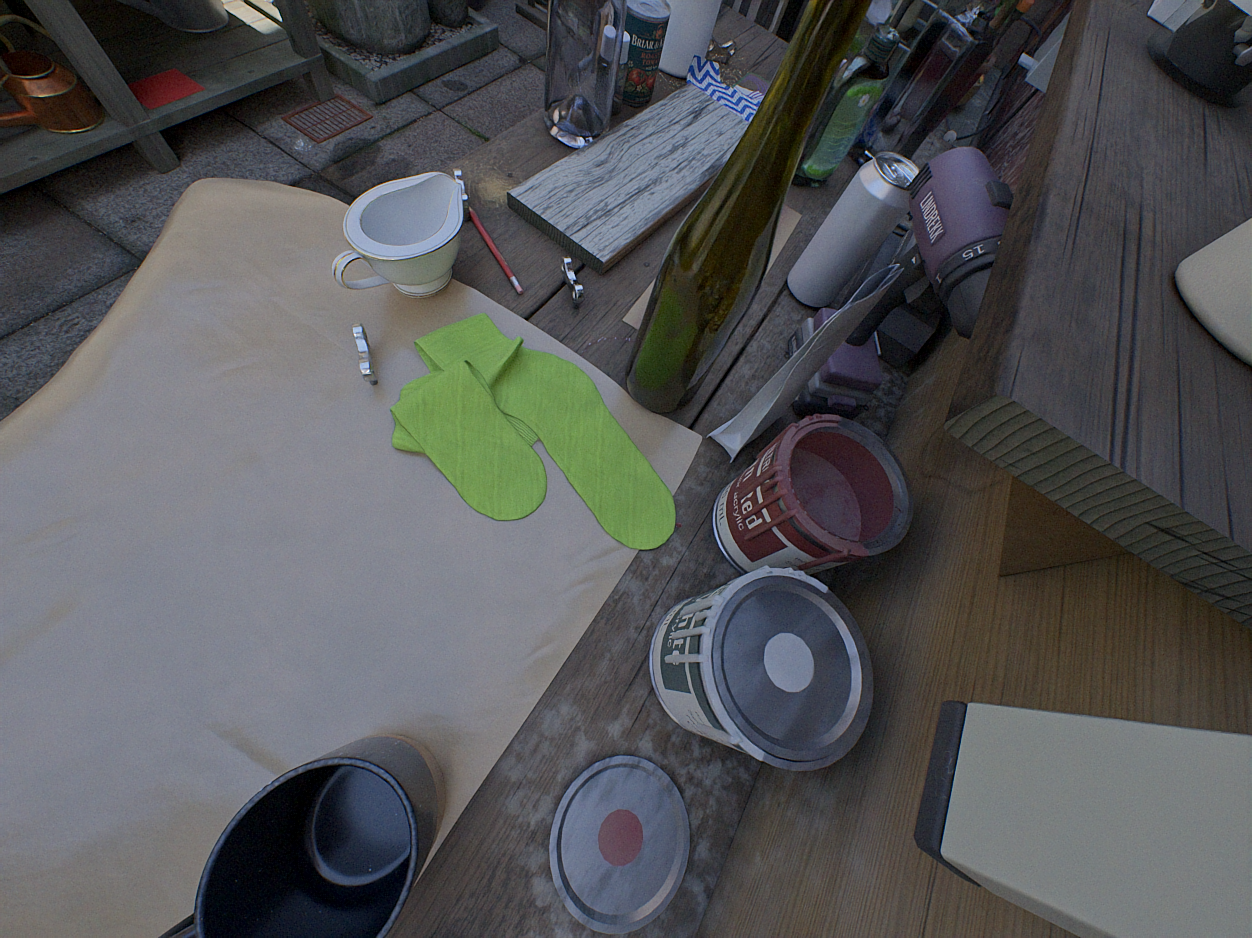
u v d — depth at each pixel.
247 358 0.379
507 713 0.320
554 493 0.392
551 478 0.397
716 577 0.396
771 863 0.274
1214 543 0.115
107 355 0.352
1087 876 0.102
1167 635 0.168
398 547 0.347
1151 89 0.240
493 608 0.345
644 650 0.359
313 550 0.333
